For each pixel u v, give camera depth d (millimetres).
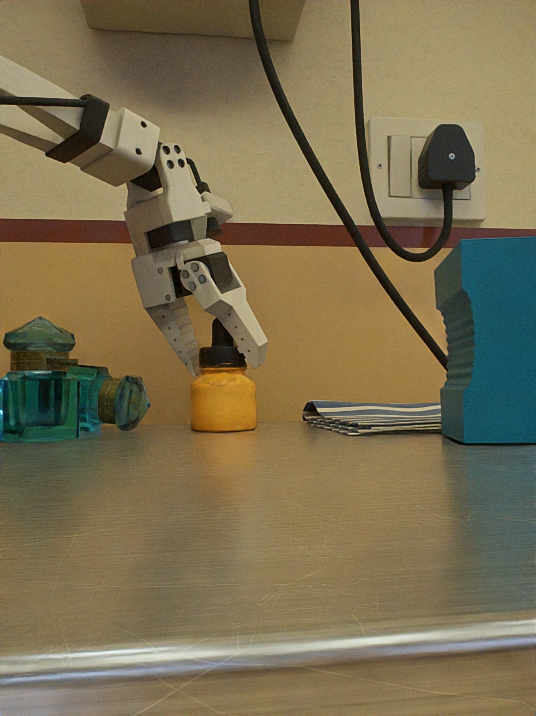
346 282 587
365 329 587
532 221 618
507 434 305
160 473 225
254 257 576
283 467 236
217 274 431
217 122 579
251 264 576
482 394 306
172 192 416
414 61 610
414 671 77
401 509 153
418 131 598
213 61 582
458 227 606
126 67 571
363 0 607
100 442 362
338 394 580
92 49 567
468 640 79
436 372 594
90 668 72
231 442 348
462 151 575
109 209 561
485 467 226
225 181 577
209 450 305
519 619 81
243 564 108
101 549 119
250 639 77
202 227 471
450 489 180
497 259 302
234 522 141
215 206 494
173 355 561
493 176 615
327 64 598
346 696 75
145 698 72
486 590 92
